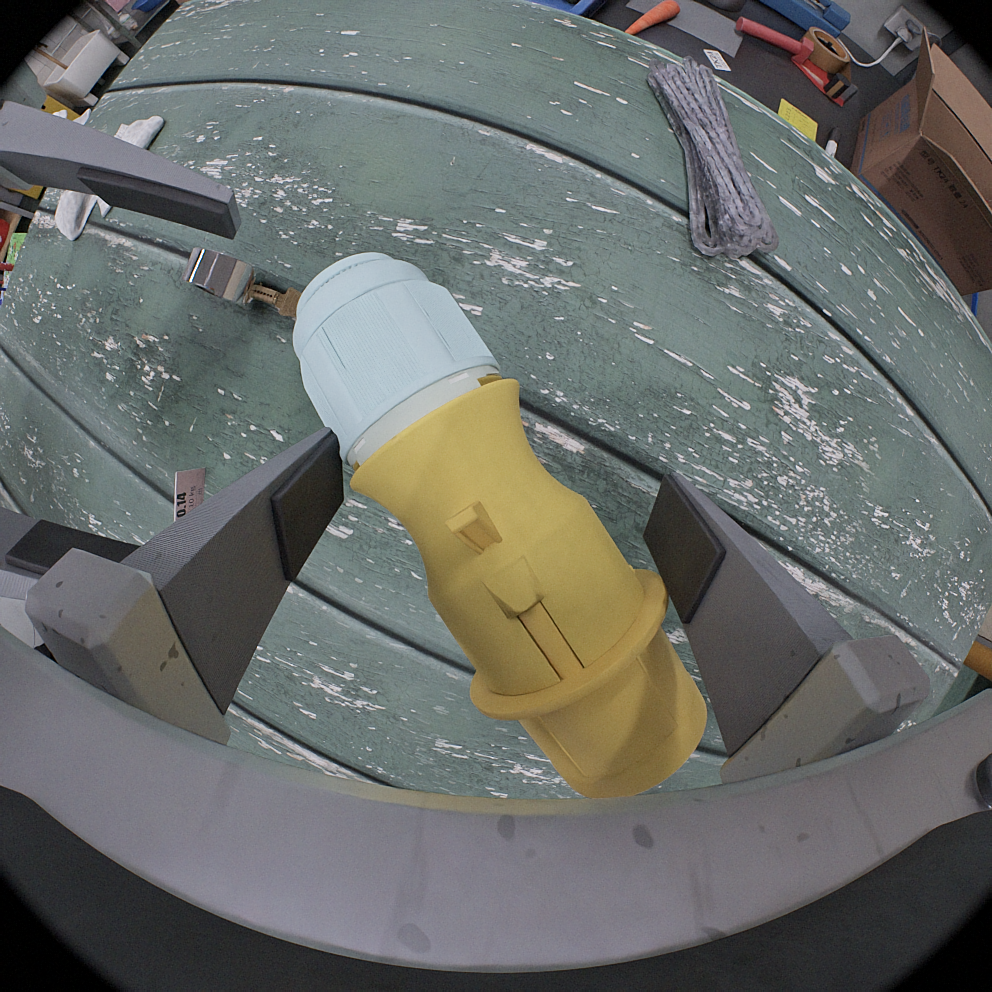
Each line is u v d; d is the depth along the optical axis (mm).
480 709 85
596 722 78
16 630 221
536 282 313
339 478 95
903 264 298
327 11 259
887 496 334
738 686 57
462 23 269
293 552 72
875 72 344
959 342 308
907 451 328
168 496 338
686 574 79
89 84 789
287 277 311
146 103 268
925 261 296
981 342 305
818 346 316
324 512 87
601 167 298
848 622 353
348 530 340
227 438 330
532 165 298
